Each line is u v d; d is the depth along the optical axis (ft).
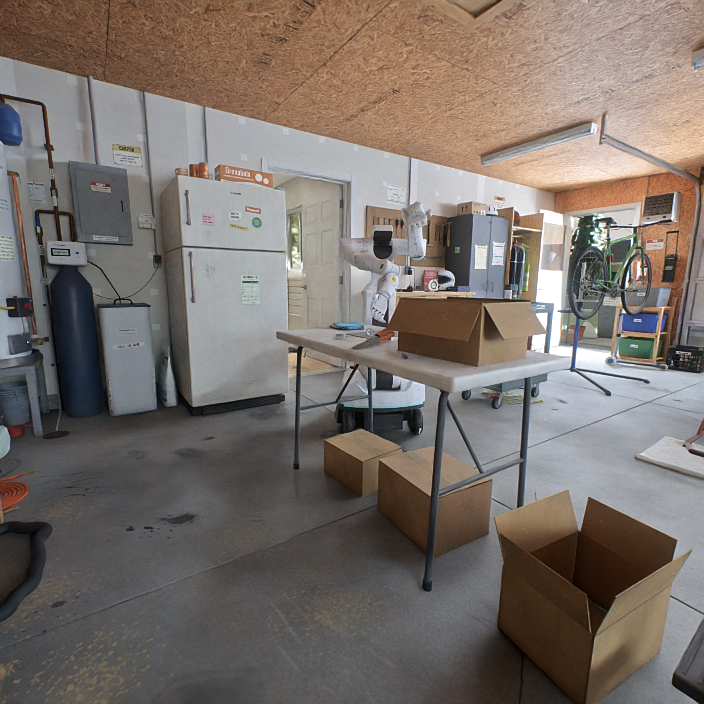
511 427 8.970
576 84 9.358
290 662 3.366
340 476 6.389
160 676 3.236
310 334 6.204
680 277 16.443
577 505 5.815
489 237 16.047
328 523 5.333
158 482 6.356
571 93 9.799
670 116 11.070
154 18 7.164
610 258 12.492
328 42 7.825
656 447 7.887
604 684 3.065
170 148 10.454
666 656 3.456
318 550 4.780
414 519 4.876
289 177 17.890
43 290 9.430
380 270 6.373
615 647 3.051
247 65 8.686
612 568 3.808
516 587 3.480
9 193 8.025
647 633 3.296
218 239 8.969
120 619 3.777
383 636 3.624
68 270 8.928
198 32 7.553
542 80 9.191
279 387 10.391
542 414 9.894
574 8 6.793
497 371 3.746
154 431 8.513
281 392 10.446
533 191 19.393
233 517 5.432
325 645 3.528
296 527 5.224
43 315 9.500
